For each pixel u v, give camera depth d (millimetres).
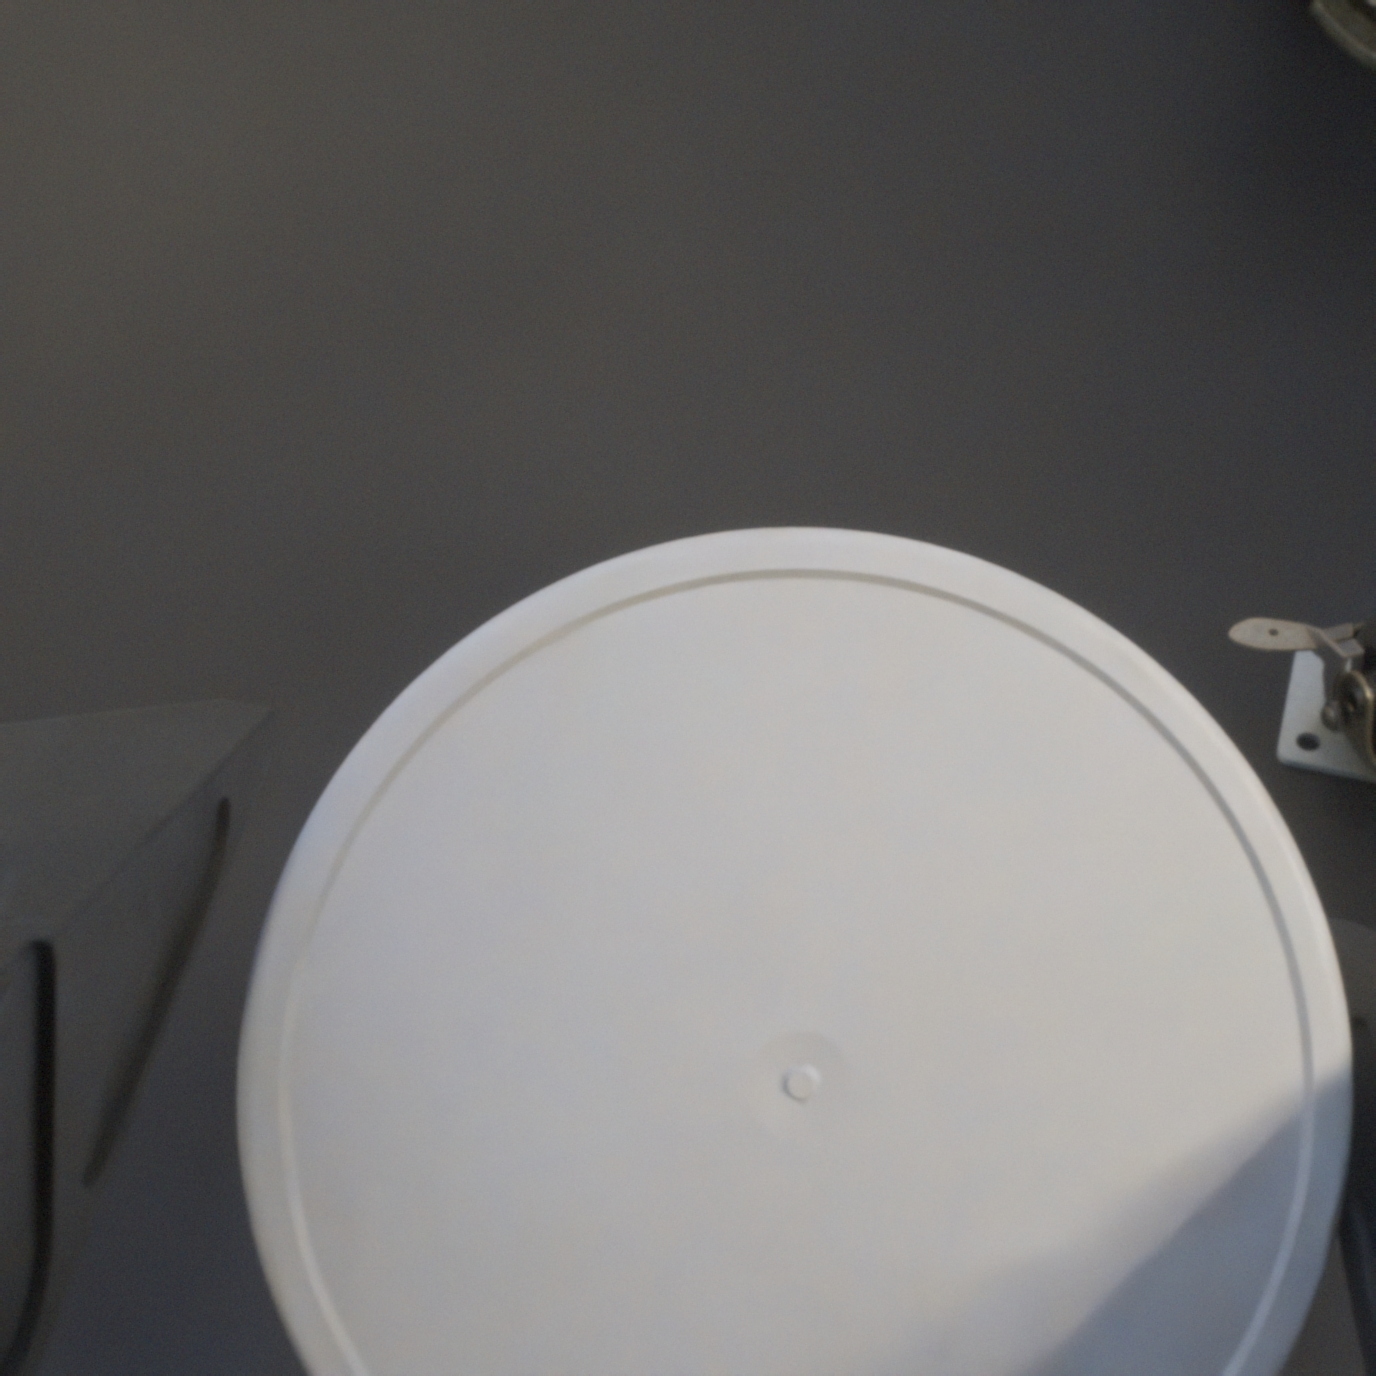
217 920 389
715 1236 120
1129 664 123
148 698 431
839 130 553
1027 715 123
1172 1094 121
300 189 558
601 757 122
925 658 123
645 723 122
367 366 502
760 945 121
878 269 509
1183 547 433
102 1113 109
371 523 462
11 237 555
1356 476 443
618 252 524
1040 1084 121
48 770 111
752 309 503
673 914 121
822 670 123
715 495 458
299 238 542
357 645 436
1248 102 544
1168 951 122
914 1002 121
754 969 121
